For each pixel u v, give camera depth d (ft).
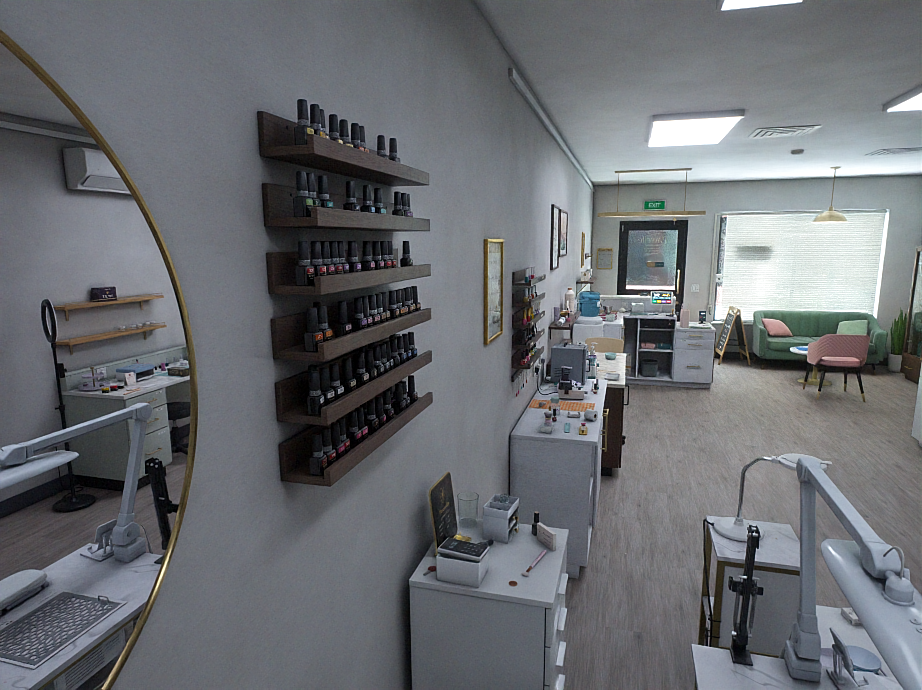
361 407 3.964
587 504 10.373
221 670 3.027
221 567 2.991
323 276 3.221
